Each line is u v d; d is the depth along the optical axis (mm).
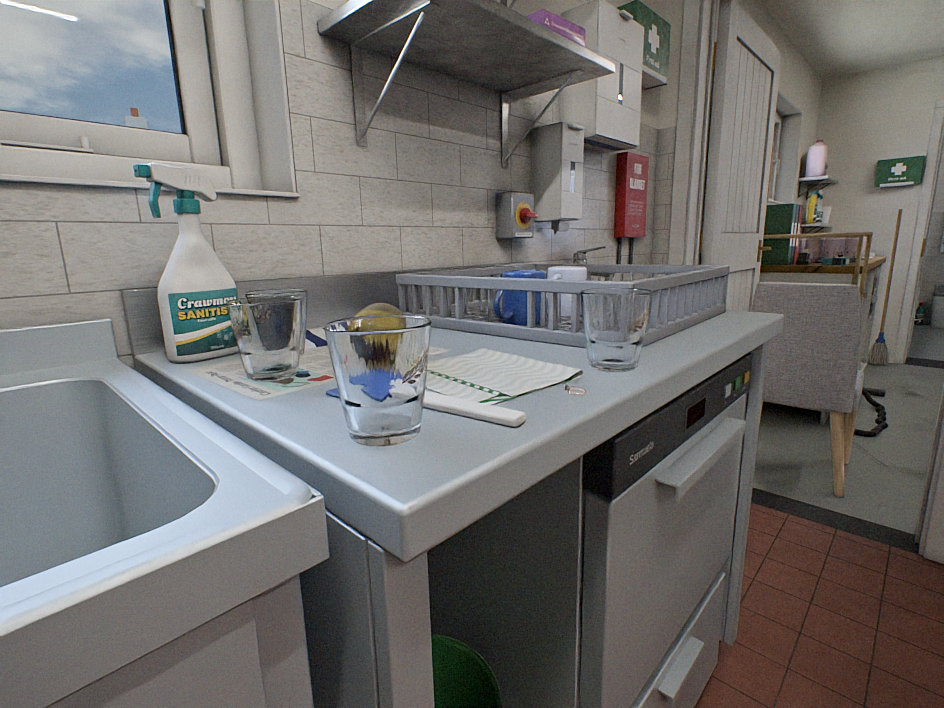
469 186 1228
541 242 1481
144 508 524
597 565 629
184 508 406
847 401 1919
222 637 279
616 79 1441
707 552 949
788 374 2002
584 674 676
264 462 353
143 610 242
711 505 927
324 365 643
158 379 654
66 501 624
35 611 212
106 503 642
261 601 311
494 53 1006
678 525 798
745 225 2376
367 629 344
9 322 643
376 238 1045
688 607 901
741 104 2108
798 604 1403
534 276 849
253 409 475
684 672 881
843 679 1162
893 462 2265
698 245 2014
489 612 794
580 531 638
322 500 309
